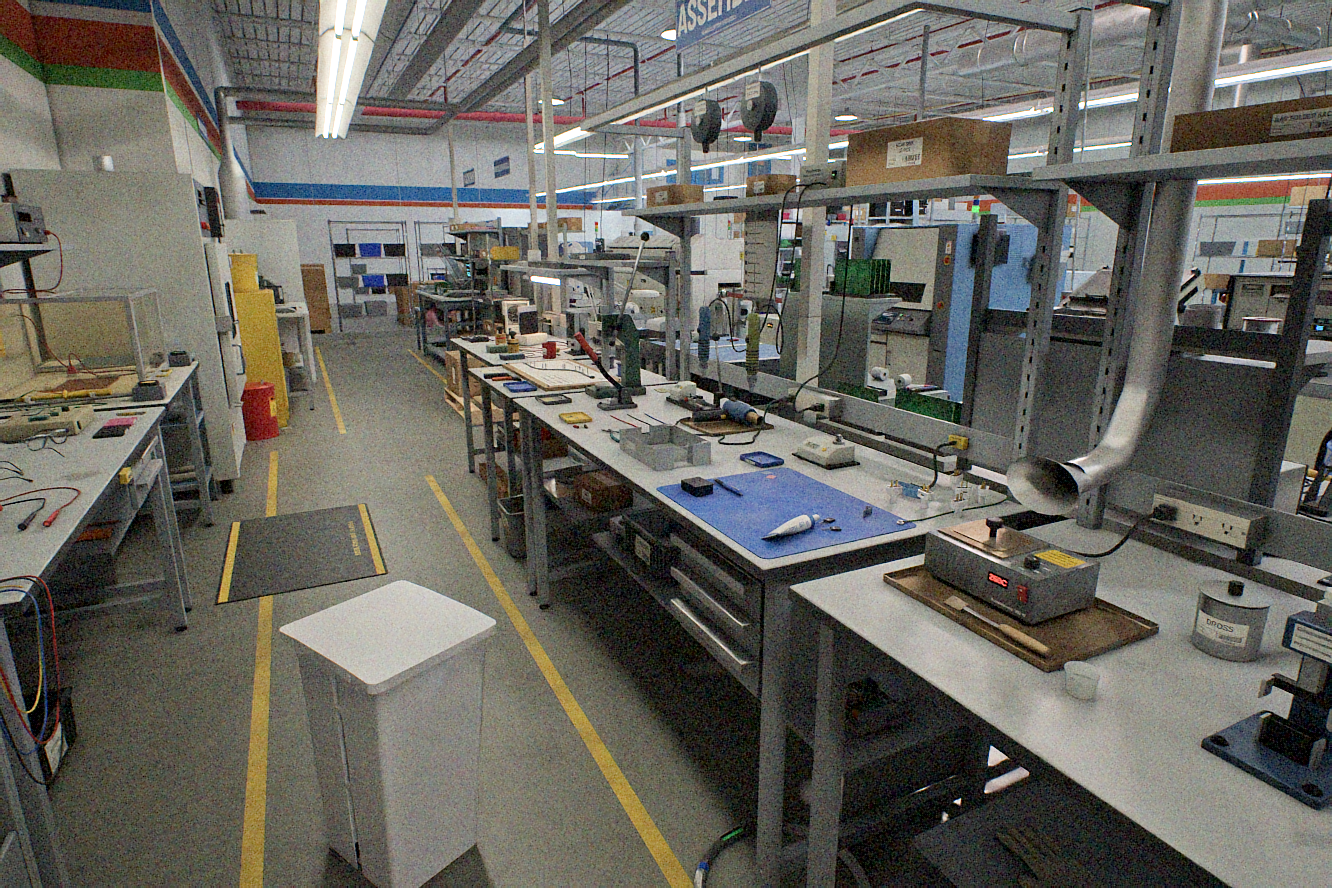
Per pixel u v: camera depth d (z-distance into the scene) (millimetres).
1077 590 1211
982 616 1202
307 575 3488
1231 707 983
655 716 2446
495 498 3842
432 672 1695
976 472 1994
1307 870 728
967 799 1953
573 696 2556
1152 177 1283
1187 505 1382
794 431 2437
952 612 1210
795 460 2111
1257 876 721
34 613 3148
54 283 4020
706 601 1692
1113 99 6756
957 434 1920
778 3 13135
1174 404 1509
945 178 1506
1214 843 761
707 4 2805
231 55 16582
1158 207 1323
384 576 3487
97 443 2321
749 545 1512
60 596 2946
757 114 1776
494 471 3807
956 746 1914
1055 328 1743
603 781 2151
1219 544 1513
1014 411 1852
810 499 1783
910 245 6166
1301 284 1289
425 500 4522
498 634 2964
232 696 2563
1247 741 898
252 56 16677
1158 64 1366
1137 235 1436
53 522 1658
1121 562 1430
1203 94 1255
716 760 2236
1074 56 1506
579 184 16866
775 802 1610
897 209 13631
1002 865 1482
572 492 3714
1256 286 3385
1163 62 1359
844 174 1892
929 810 1863
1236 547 1437
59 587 2965
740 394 3482
